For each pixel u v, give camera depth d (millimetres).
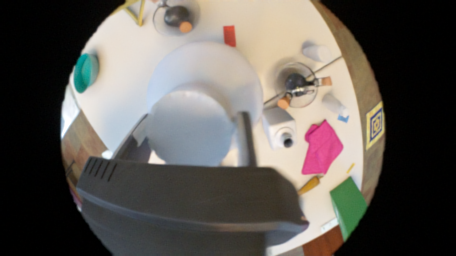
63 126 1246
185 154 106
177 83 116
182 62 124
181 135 100
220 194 51
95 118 402
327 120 389
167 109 92
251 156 77
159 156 106
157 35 308
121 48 315
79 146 1366
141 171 57
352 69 942
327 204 553
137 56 329
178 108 92
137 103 383
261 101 154
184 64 122
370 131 1177
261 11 280
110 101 379
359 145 422
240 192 51
